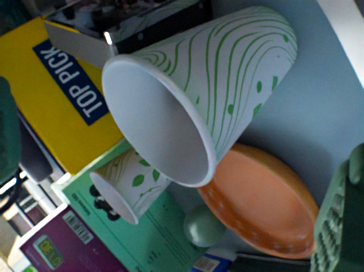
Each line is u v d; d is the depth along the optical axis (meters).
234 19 0.168
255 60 0.154
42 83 0.279
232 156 0.307
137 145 0.187
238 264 0.444
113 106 0.178
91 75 0.304
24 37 0.279
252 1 0.192
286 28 0.180
